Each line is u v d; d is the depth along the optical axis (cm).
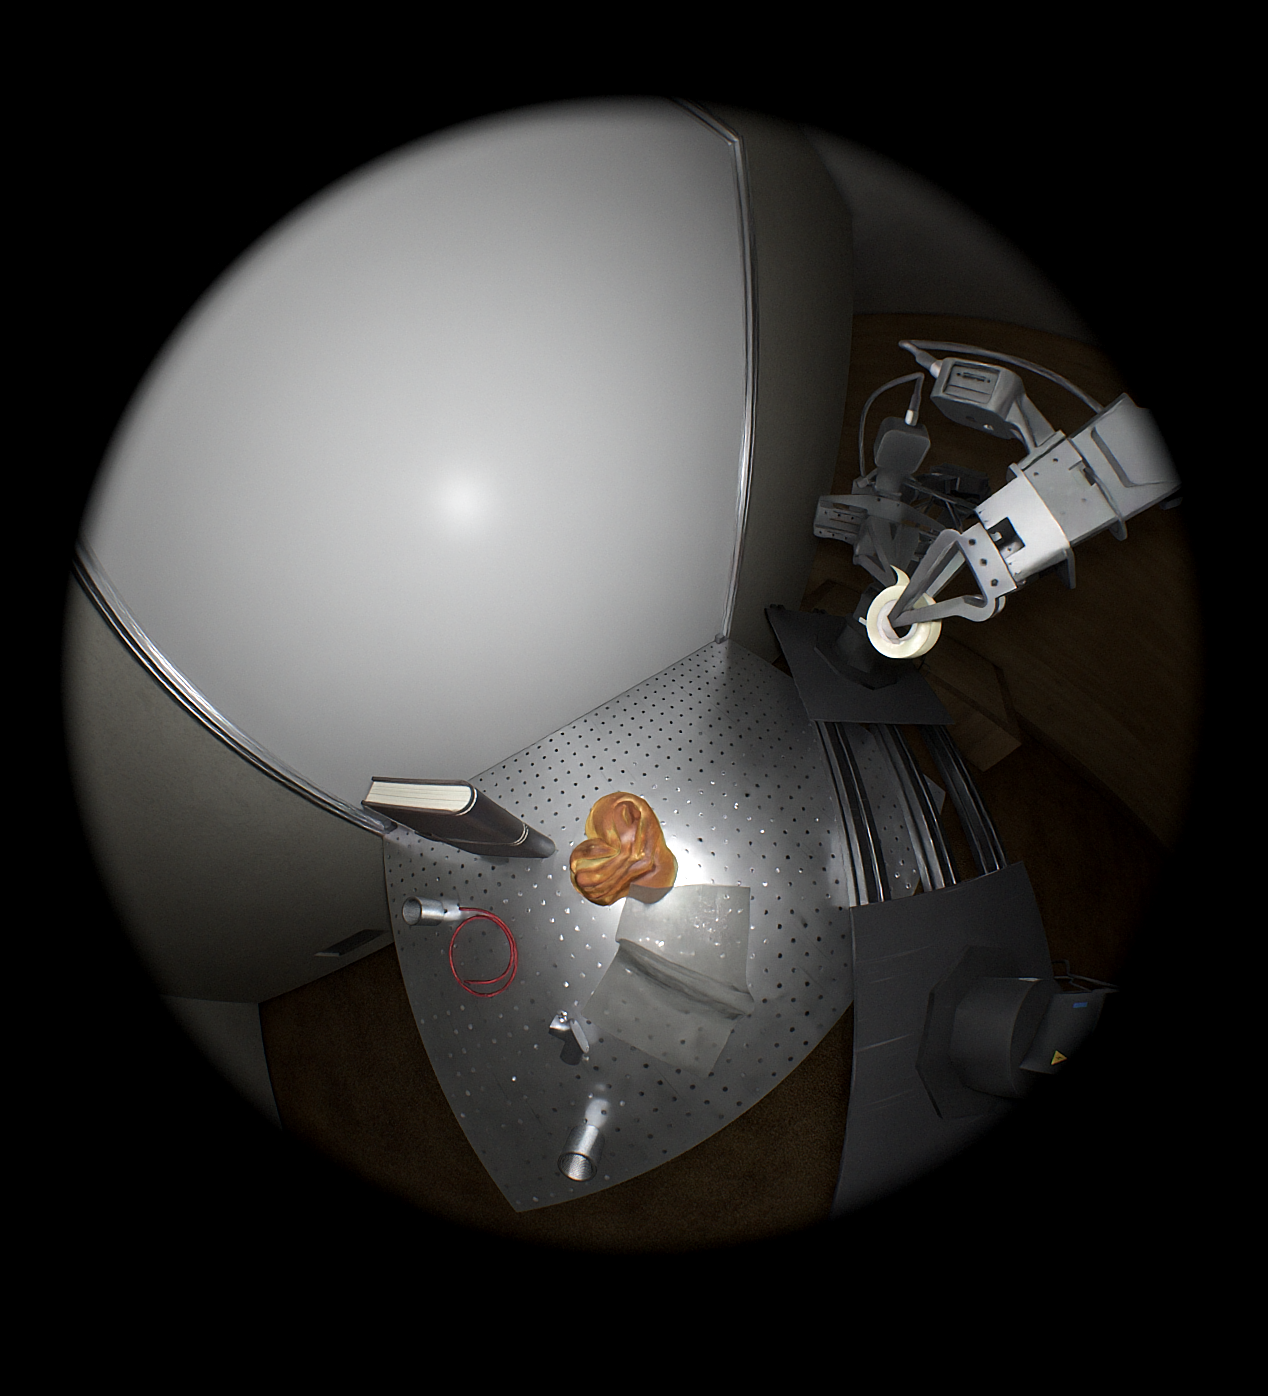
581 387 18.1
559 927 23.8
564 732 46.2
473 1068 9.5
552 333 13.0
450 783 17.6
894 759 31.0
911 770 27.7
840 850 26.0
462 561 22.8
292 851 22.7
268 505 7.8
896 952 12.5
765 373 36.4
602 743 43.9
